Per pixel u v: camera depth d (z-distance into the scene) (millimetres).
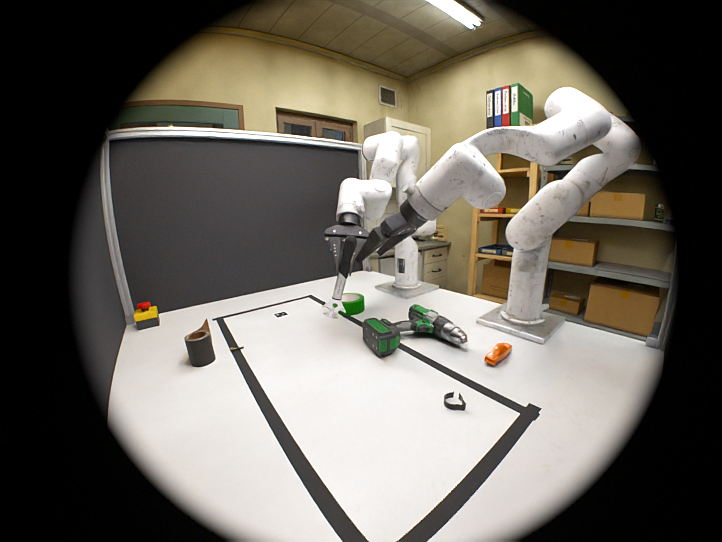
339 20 1695
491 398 472
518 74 1870
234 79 1723
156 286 907
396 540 249
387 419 437
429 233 1050
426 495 303
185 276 966
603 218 1388
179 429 402
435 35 1906
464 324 786
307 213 1239
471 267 2149
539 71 1743
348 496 306
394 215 504
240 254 1084
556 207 559
